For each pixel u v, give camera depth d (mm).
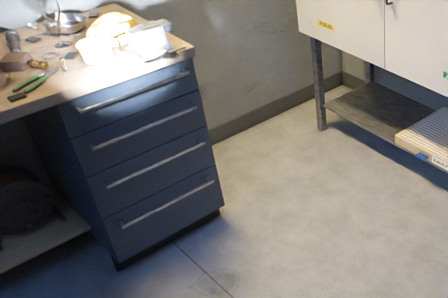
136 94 2051
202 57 2890
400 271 2425
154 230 2355
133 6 2522
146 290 2310
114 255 2283
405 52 2463
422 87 3266
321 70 3089
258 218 2678
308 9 2798
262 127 3320
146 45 1934
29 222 2252
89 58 1961
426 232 2625
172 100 2171
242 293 2308
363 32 2594
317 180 2924
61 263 2419
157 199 2303
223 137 3192
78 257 2450
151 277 2367
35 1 2227
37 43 2105
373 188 2880
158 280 2354
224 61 2999
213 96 3037
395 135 2879
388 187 2890
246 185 2877
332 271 2416
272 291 2320
